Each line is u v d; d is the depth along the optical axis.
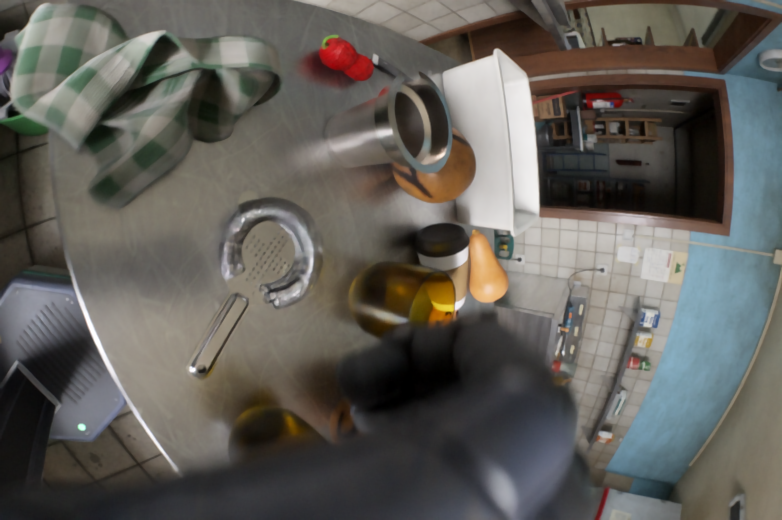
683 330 1.347
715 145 1.733
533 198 0.451
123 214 0.136
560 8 0.520
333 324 0.277
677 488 1.200
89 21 0.069
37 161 0.427
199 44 0.121
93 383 0.478
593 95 1.839
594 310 1.888
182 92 0.119
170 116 0.111
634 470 1.680
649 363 1.493
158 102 0.118
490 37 1.877
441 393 0.084
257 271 0.215
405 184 0.281
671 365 1.435
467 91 0.344
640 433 1.652
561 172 4.422
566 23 0.601
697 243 1.187
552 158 4.451
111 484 0.583
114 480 0.599
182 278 0.171
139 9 0.104
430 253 0.318
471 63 0.326
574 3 0.681
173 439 0.162
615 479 1.801
